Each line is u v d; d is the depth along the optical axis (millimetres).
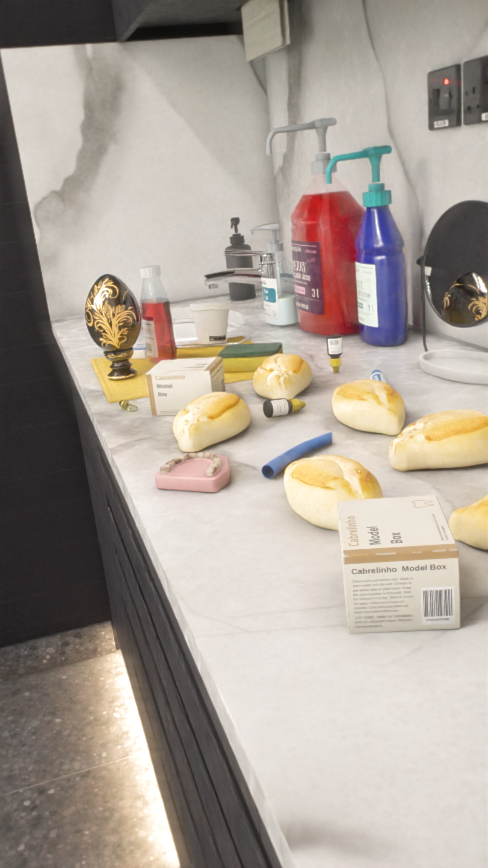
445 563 520
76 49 1801
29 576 2122
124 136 1880
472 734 440
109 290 1228
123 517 1206
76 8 1787
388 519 568
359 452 871
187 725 895
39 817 1695
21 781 1802
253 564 651
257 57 1732
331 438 896
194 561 667
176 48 1861
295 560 650
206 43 1877
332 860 371
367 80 1444
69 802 1726
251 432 975
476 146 1163
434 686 481
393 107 1372
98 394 1227
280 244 1554
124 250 1952
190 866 1193
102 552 2043
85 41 1810
